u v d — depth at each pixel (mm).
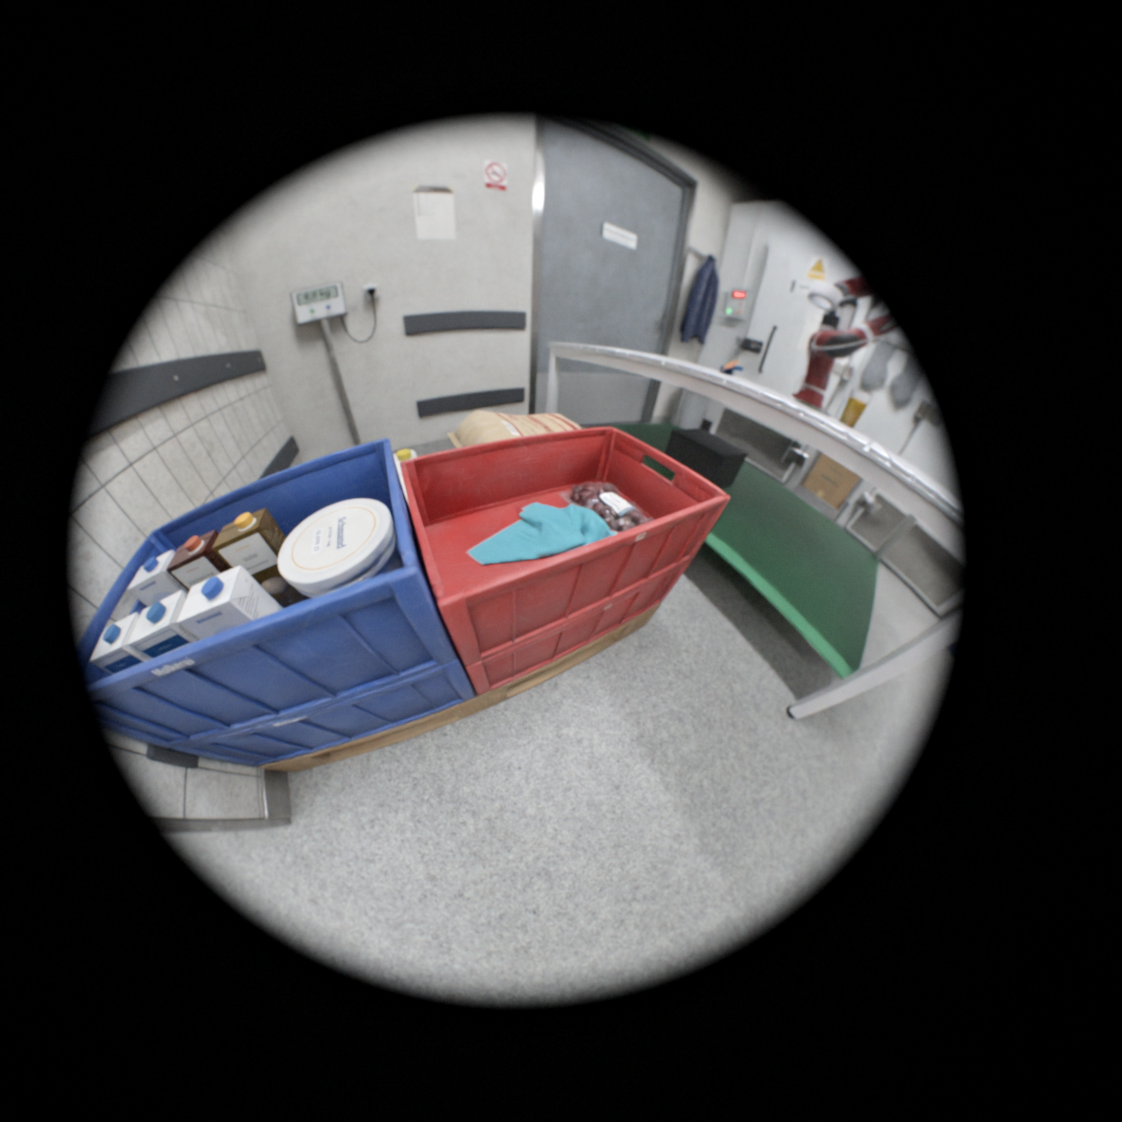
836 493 1286
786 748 491
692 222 989
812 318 916
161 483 333
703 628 815
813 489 1453
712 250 1192
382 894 311
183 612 192
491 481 644
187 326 344
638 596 582
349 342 1036
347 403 1192
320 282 755
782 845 311
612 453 721
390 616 255
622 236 1083
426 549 326
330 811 427
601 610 499
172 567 245
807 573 688
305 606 191
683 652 757
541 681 693
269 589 375
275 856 310
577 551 326
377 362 1182
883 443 880
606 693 683
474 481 622
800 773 428
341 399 1162
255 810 314
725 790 455
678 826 417
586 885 347
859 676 356
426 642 305
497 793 506
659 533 406
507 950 244
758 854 316
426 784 511
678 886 313
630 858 381
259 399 845
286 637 204
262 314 713
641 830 425
